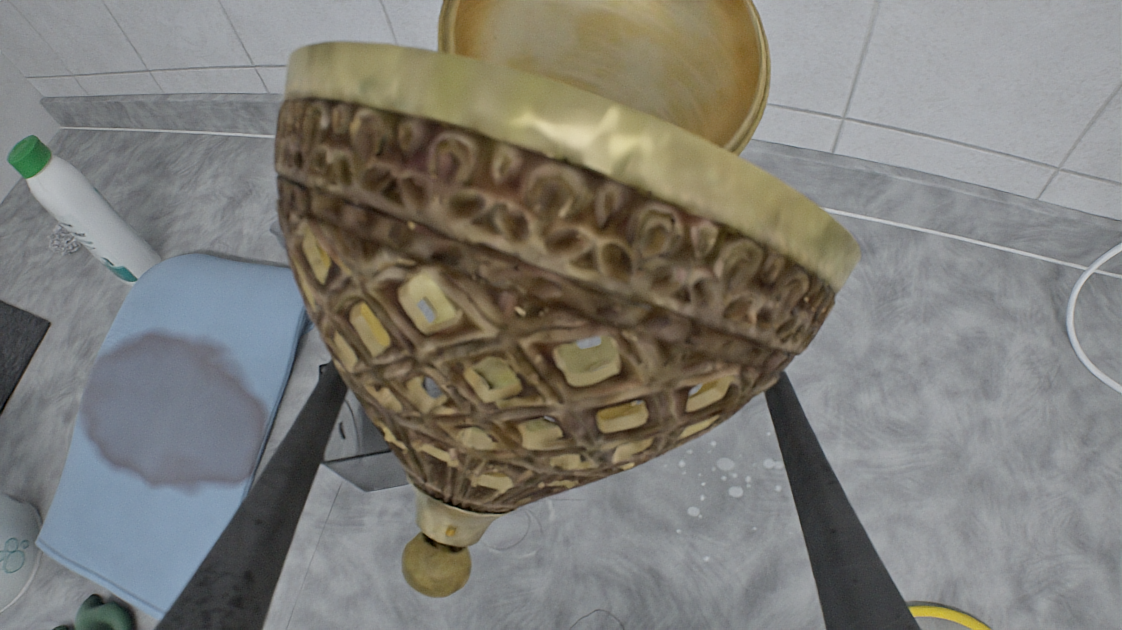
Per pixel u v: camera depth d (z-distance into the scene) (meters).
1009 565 0.356
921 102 0.413
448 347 0.068
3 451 0.498
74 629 0.399
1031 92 0.365
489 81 0.056
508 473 0.085
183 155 0.693
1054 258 0.474
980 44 0.352
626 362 0.067
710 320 0.065
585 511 0.424
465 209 0.060
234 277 0.524
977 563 0.362
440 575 0.105
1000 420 0.412
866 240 0.511
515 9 0.186
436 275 0.063
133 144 0.729
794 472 0.095
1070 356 0.428
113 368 0.470
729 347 0.070
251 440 0.466
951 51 0.367
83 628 0.388
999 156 0.424
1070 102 0.357
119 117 0.730
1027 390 0.420
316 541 0.430
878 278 0.491
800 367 0.459
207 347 0.501
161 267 0.532
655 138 0.056
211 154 0.683
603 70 0.196
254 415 0.476
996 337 0.448
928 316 0.467
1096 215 0.428
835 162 0.484
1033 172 0.422
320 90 0.066
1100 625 0.323
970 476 0.395
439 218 0.060
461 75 0.057
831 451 0.423
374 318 0.119
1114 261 0.446
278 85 0.614
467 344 0.067
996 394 0.423
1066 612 0.331
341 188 0.065
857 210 0.520
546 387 0.069
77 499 0.429
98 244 0.509
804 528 0.088
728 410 0.082
